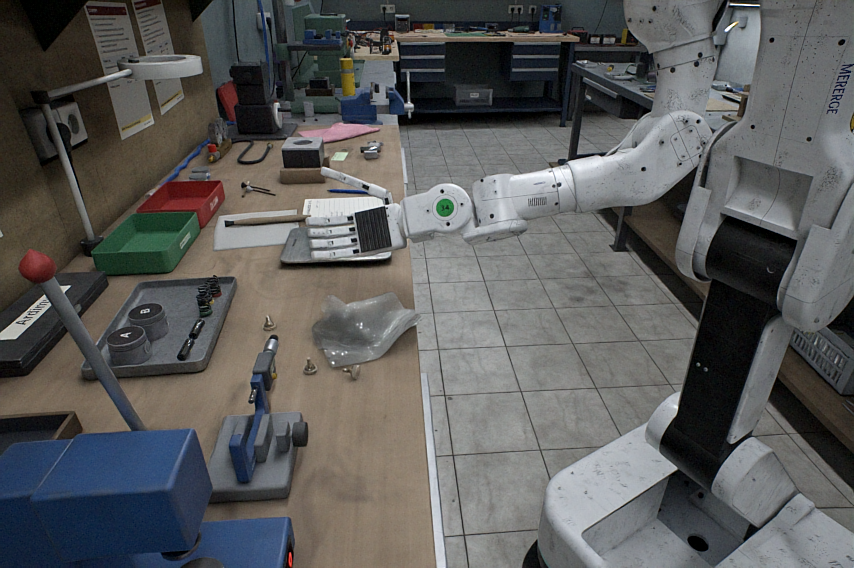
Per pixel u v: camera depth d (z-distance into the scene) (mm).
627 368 2242
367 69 3771
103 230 1218
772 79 678
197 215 1215
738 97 2618
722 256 820
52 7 1011
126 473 375
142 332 797
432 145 5268
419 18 5956
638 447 1359
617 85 3005
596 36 6016
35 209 989
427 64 5509
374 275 1048
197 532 408
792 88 663
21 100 973
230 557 492
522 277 2925
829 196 672
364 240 934
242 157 1729
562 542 1158
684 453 1014
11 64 962
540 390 2116
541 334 2451
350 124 2122
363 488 609
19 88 972
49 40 1035
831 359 1908
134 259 1025
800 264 716
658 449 1077
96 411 714
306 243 1131
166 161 1576
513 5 5958
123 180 1318
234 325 893
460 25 5993
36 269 343
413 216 875
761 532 1148
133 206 1354
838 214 666
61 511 366
